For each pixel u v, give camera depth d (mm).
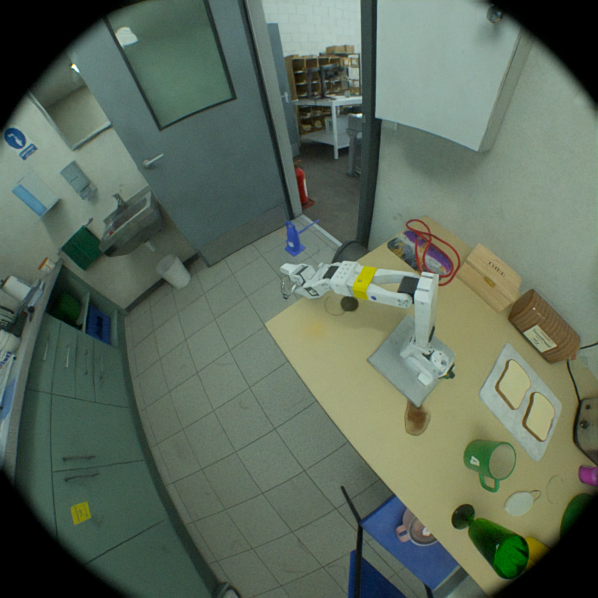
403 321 465
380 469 318
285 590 436
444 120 300
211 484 823
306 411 1033
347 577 462
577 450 183
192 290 1597
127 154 799
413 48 210
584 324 270
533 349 362
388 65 283
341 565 510
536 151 225
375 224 1006
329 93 3017
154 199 1073
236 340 1310
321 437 947
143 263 1426
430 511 239
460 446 303
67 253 817
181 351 1312
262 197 1482
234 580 466
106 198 882
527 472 213
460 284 511
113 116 500
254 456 918
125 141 634
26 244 581
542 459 213
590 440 158
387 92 351
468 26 115
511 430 275
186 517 687
